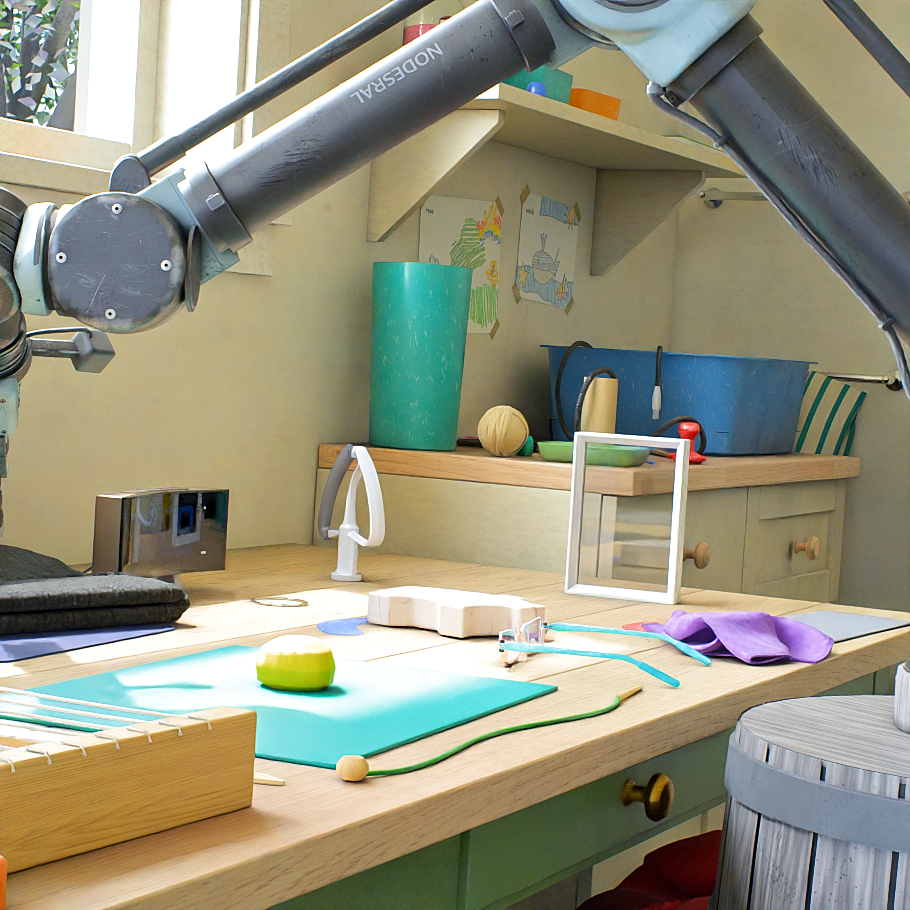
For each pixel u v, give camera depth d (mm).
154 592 1688
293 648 1403
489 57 1360
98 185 2055
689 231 3518
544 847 1352
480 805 1168
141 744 975
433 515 2451
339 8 2493
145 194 1396
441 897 1237
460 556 2435
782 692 1644
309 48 2440
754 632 1731
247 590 1981
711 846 2042
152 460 2223
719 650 1733
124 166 1440
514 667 1593
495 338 2938
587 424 2505
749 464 2680
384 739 1251
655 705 1455
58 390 2071
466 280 2516
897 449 3358
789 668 1679
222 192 1359
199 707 1321
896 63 1301
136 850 957
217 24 2321
